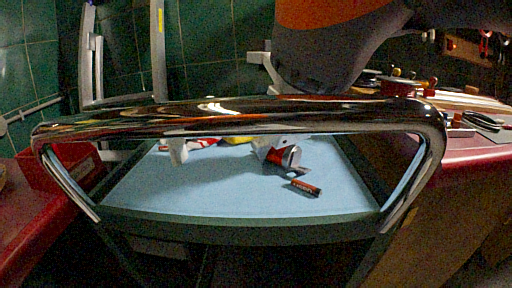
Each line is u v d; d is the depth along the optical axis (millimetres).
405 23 137
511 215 190
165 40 667
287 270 623
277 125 97
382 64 636
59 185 162
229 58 687
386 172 298
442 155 102
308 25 136
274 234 190
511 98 402
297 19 139
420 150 115
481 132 206
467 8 77
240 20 623
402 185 138
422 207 224
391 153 284
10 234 138
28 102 546
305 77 170
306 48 150
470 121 239
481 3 57
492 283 382
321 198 232
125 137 109
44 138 115
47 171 148
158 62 581
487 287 385
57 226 195
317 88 178
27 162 205
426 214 231
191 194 257
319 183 259
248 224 188
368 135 366
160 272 850
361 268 226
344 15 117
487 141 181
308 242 194
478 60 503
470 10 74
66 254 672
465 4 76
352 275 236
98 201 243
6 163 332
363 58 149
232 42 661
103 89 769
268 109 96
